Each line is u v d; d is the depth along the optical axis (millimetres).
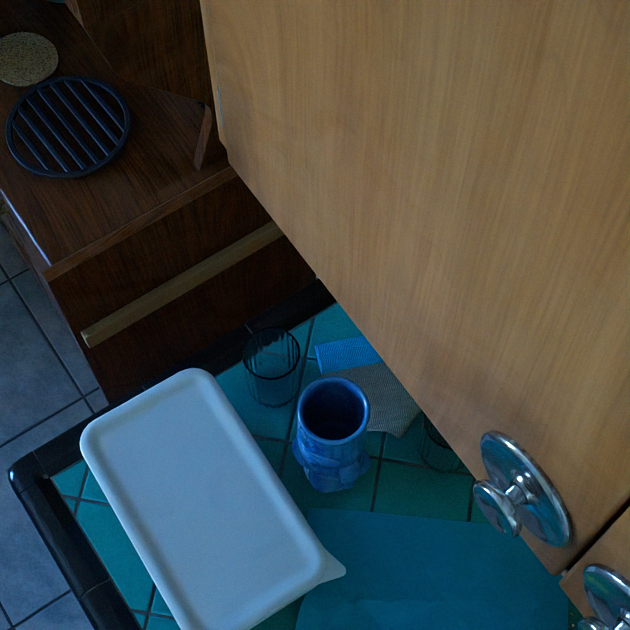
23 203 1478
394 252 678
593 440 570
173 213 1467
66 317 1493
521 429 652
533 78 433
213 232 1554
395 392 1260
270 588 1062
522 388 616
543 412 608
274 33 655
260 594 1059
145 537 1083
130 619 1152
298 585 1060
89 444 1126
